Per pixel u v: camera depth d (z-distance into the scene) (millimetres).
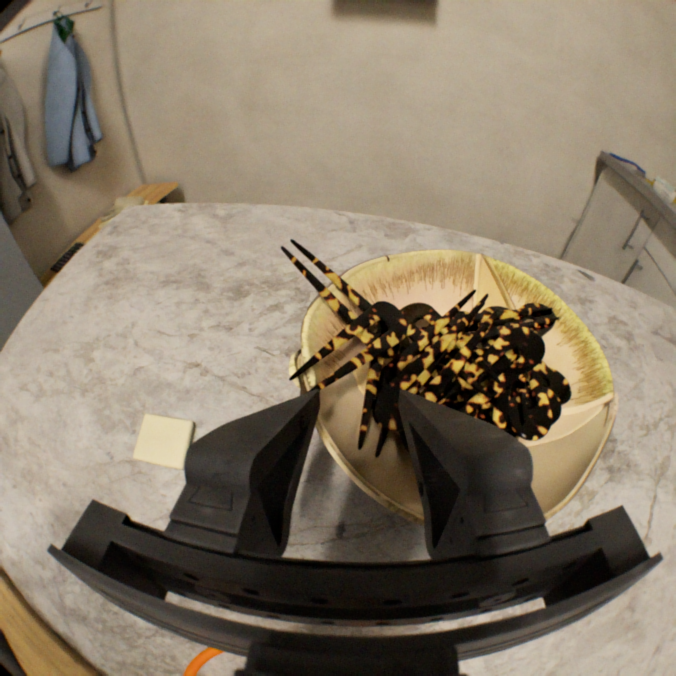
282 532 90
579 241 1041
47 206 823
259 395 238
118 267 345
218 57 840
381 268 247
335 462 206
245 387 242
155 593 56
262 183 1362
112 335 270
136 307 296
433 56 747
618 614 94
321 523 179
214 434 80
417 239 380
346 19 681
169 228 401
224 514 60
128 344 264
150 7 542
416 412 112
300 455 113
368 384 197
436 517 90
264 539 74
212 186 1414
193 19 659
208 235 382
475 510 60
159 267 340
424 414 103
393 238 379
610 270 813
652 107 473
